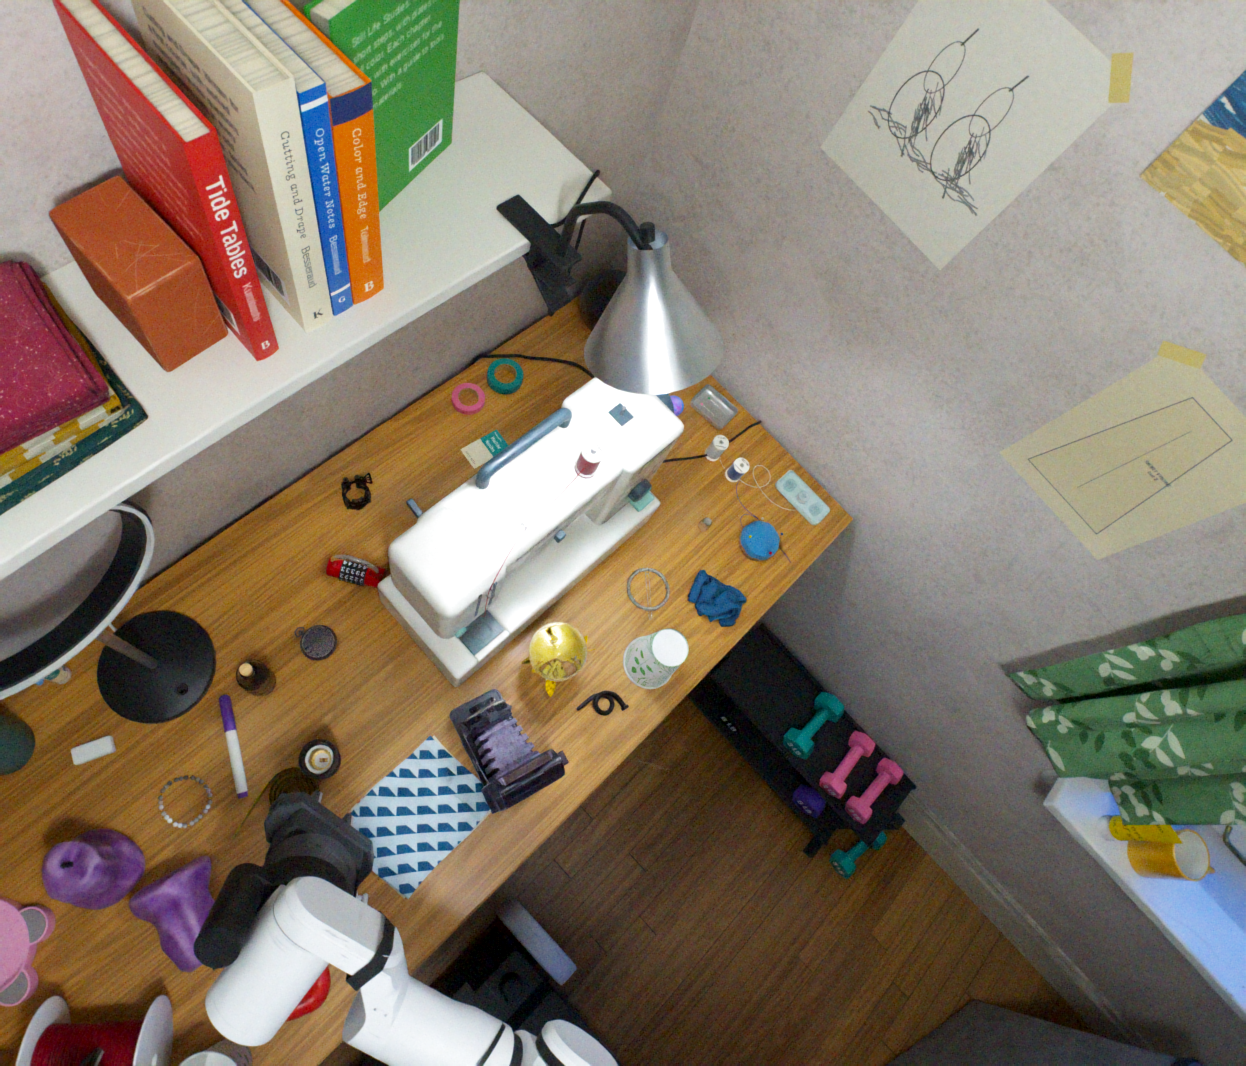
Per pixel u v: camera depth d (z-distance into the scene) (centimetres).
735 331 126.0
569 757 104.1
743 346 126.8
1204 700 87.3
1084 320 81.9
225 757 94.7
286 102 40.6
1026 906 168.1
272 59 39.9
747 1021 162.4
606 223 124.8
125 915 85.5
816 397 121.4
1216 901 119.8
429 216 65.9
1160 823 106.2
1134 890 117.7
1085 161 72.0
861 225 96.0
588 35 82.5
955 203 84.6
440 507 84.2
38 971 81.2
